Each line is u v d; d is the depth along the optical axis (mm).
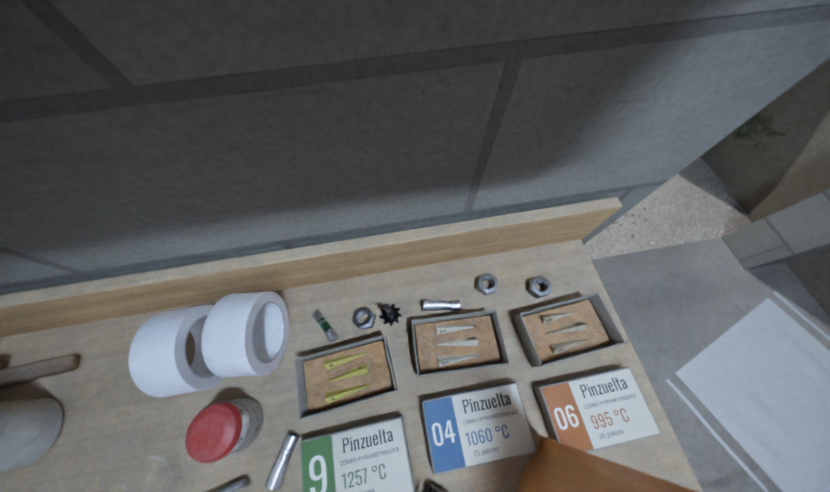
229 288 384
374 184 276
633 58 199
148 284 330
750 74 232
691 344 1243
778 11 186
